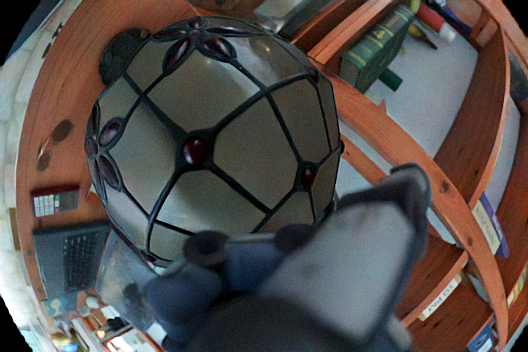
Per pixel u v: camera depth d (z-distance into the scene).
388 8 0.253
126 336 0.805
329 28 0.306
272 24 0.276
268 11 0.400
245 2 0.334
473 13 0.244
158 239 0.084
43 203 0.182
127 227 0.088
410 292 0.265
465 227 0.205
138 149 0.071
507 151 0.378
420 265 0.298
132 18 0.161
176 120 0.070
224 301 0.050
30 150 0.129
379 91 0.532
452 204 0.215
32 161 0.140
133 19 0.164
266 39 0.093
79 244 0.311
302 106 0.090
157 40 0.076
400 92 0.514
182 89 0.071
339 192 0.557
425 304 0.217
